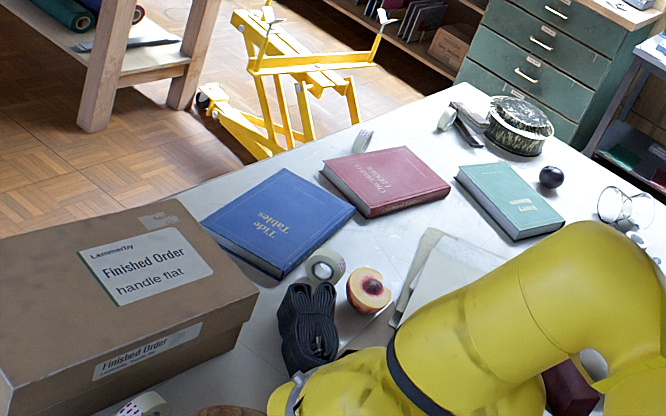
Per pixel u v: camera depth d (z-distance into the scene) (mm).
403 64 3742
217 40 3068
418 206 1261
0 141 1977
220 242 962
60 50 2491
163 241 796
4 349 609
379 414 492
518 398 475
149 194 2049
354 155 1271
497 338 444
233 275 797
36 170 1940
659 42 3287
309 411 515
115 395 699
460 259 1141
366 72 3449
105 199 1957
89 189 1964
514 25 3194
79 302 681
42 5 2213
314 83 2134
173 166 2205
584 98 3136
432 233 1187
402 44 3554
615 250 437
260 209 1034
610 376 415
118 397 705
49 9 2204
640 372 415
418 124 1547
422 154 1436
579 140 3455
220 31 3156
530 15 3154
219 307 749
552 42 3140
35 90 2238
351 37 3758
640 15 3144
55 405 639
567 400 934
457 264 1121
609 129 3509
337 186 1201
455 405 463
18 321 637
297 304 866
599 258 429
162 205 846
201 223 956
